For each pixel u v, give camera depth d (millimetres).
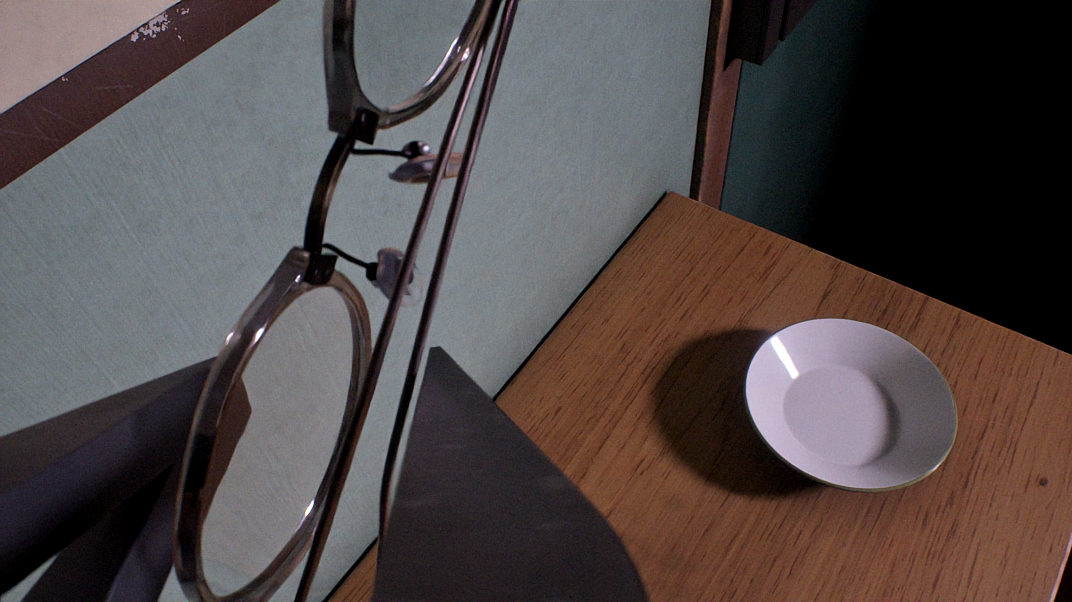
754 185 747
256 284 275
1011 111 1606
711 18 508
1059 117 1559
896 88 1282
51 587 94
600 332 501
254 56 235
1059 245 1424
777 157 822
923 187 1533
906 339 483
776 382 455
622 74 440
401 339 367
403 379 384
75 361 228
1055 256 1409
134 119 212
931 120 1649
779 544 411
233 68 230
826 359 465
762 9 502
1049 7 1440
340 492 107
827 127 965
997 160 1565
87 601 93
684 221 554
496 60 99
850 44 880
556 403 472
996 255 1419
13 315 206
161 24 206
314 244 101
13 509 78
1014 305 1350
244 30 228
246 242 263
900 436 434
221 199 247
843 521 416
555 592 56
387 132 298
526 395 476
